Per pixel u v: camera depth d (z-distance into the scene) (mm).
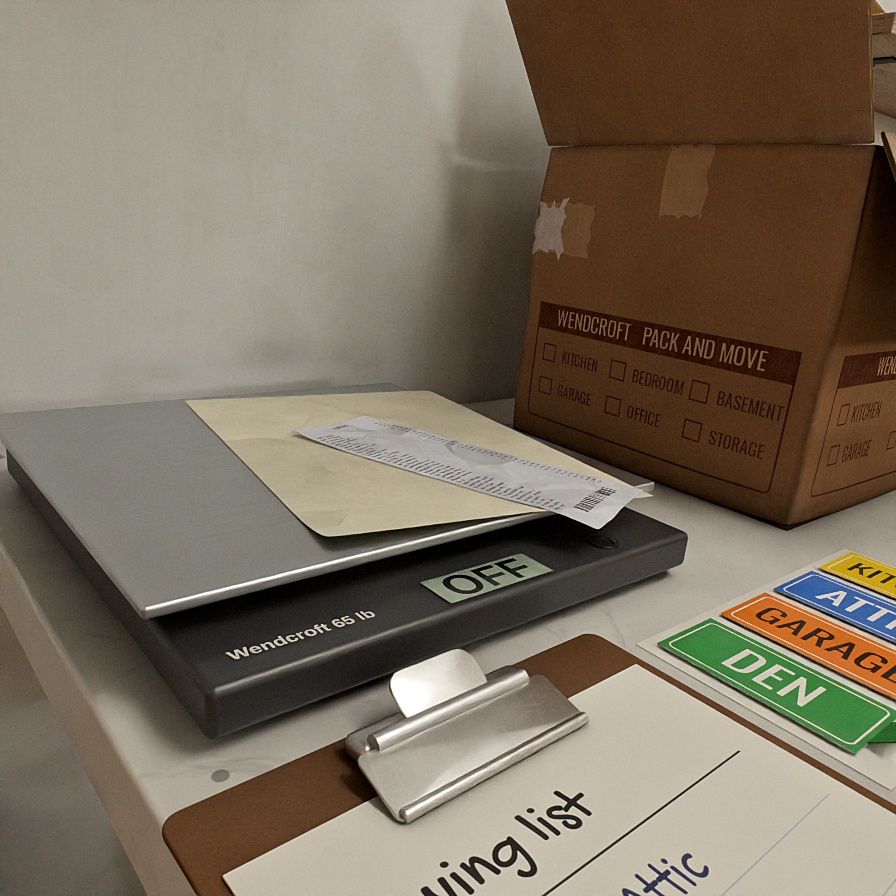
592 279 685
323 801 269
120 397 645
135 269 624
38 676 391
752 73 524
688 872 253
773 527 580
